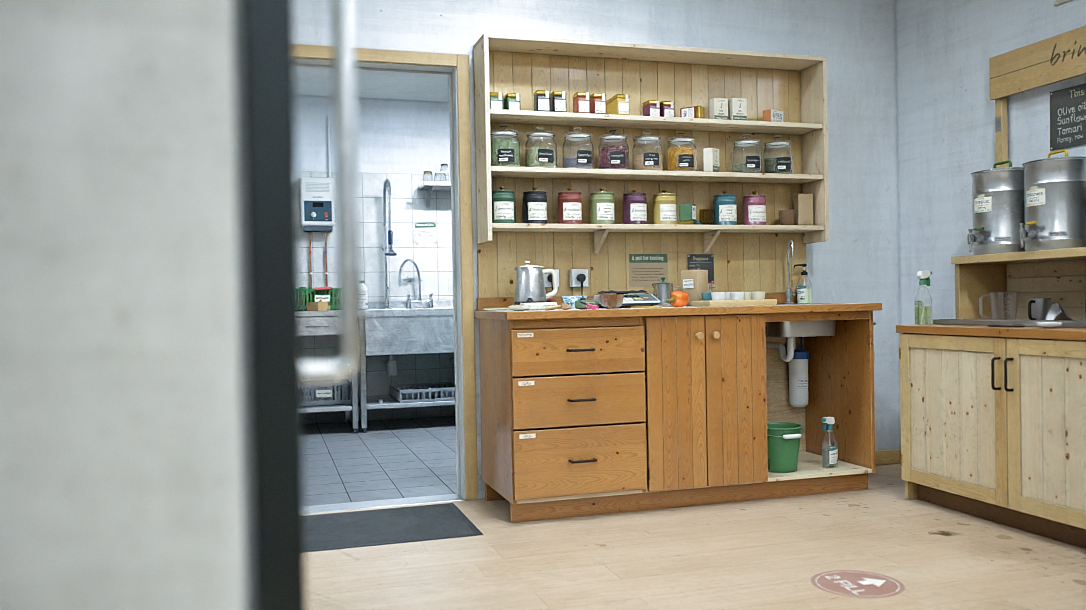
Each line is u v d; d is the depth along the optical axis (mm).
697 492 4079
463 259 4261
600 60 4454
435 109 7406
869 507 3978
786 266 4771
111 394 757
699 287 4278
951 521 3707
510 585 2983
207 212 778
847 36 4891
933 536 3483
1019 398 3459
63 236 746
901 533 3536
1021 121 4173
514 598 2852
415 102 7357
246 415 800
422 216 7379
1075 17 3885
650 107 4445
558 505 3884
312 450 5835
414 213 7360
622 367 3893
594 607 2754
